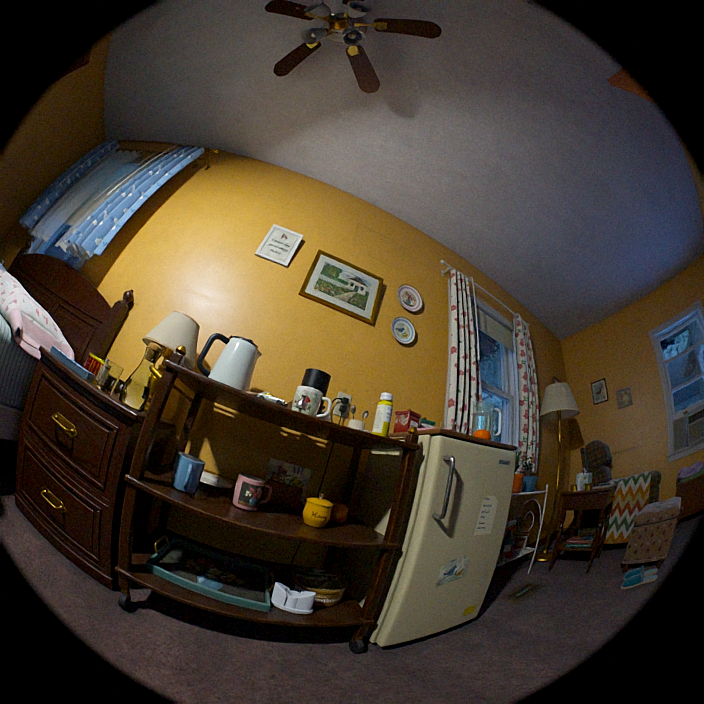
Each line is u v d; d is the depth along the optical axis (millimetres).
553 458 1682
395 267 1616
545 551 976
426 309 1579
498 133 975
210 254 1133
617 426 1394
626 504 603
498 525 621
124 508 319
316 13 312
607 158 607
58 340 504
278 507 684
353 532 592
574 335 2362
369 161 1487
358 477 1021
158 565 343
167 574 317
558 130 707
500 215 1552
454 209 1666
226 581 436
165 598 308
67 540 178
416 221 1883
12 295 217
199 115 1128
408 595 432
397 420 988
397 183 1607
